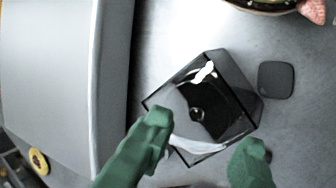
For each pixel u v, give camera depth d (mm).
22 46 300
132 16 290
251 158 149
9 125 363
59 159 311
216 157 302
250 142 155
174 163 329
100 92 266
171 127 160
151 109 158
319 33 223
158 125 153
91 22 240
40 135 320
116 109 302
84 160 288
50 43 272
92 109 265
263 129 271
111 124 298
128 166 111
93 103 263
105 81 270
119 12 264
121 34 278
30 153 454
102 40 250
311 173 255
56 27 263
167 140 164
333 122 234
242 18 255
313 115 244
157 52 304
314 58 232
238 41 263
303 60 237
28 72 303
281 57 247
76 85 266
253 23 252
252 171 135
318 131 244
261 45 254
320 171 250
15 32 304
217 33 270
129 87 331
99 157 286
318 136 245
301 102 247
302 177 261
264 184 128
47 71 283
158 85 313
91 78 255
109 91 281
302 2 136
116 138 314
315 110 242
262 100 266
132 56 320
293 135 258
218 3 262
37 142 328
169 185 340
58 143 304
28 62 299
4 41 323
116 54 278
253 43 257
